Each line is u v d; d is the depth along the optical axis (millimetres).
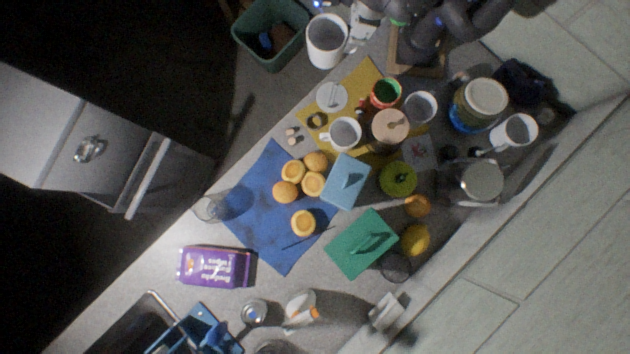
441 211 949
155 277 960
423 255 939
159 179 1349
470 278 680
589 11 696
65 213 1920
